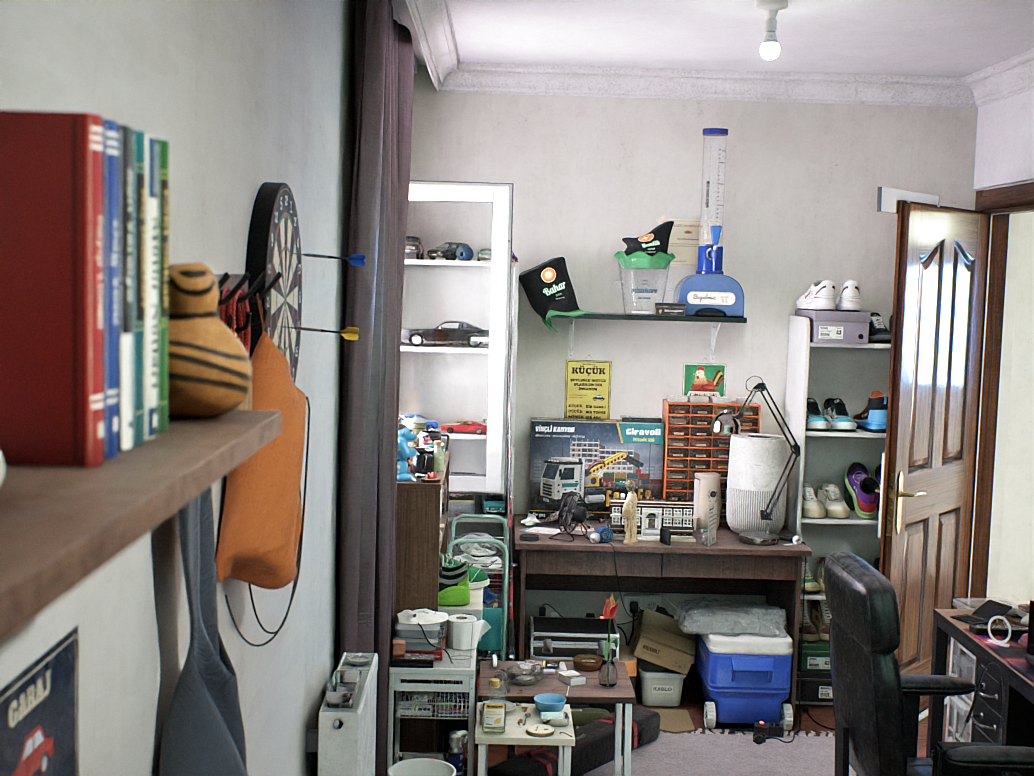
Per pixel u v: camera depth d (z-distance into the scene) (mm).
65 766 1432
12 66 1233
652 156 5763
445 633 4667
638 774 4805
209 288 1177
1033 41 4772
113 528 719
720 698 5298
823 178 5778
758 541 5327
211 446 1015
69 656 1436
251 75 2393
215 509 2181
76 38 1414
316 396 3364
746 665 5264
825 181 5779
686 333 5834
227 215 2215
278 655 2867
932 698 4462
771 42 4187
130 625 1685
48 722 1373
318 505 3456
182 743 1787
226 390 1169
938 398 5395
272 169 2636
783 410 5869
